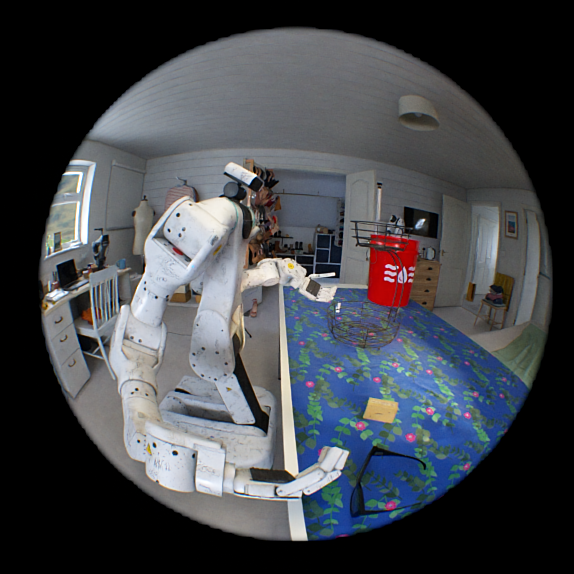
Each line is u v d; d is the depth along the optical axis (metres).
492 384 0.461
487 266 4.555
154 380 0.359
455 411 0.405
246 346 2.239
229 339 0.671
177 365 1.758
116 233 2.431
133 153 2.352
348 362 0.672
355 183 3.007
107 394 1.136
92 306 1.168
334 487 0.263
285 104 1.645
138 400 0.284
